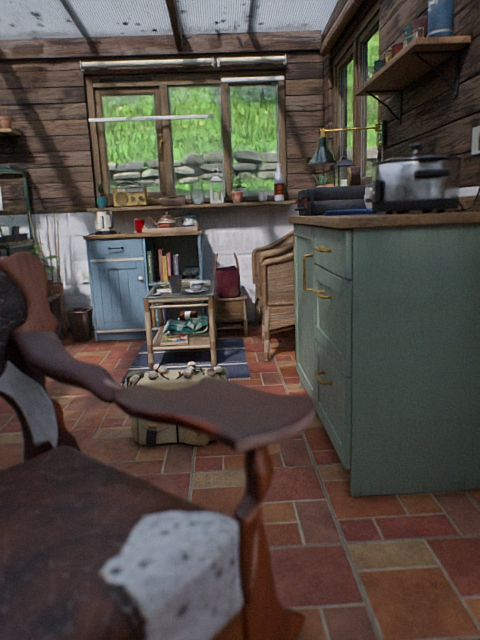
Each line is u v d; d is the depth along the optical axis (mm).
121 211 4090
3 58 3798
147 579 771
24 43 3782
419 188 1447
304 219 2049
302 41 3853
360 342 1542
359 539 1433
